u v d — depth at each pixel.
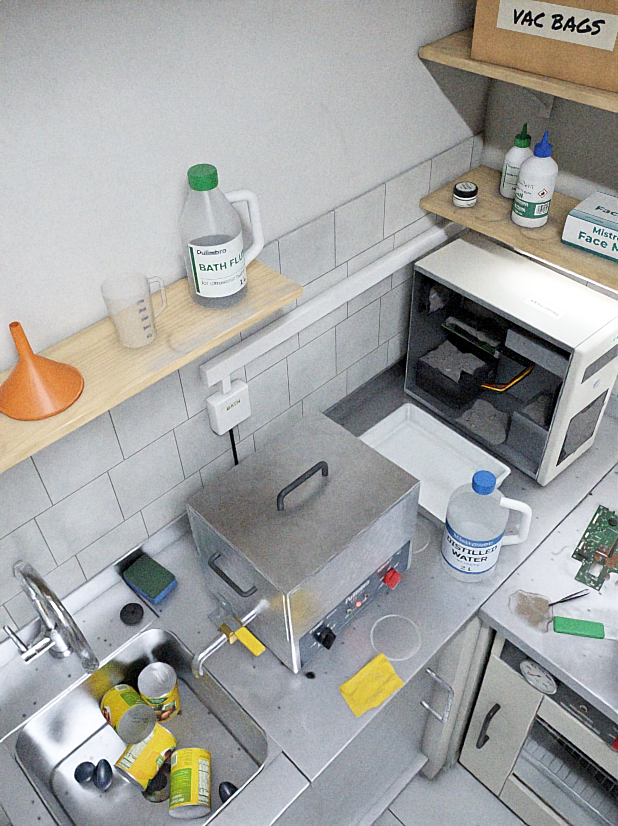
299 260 1.405
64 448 1.217
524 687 1.534
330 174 1.361
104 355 1.082
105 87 0.964
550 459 1.559
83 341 1.108
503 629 1.399
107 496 1.351
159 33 0.980
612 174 1.481
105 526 1.390
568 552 1.506
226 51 1.068
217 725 1.460
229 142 1.155
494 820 1.960
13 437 0.964
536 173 1.405
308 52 1.178
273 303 1.161
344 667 1.344
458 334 1.742
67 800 1.369
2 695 1.331
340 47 1.221
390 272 1.606
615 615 1.399
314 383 1.658
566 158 1.537
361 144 1.380
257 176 1.233
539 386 1.742
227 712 1.384
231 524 1.233
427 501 1.613
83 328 1.134
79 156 0.986
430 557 1.511
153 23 0.967
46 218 0.997
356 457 1.332
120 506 1.392
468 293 1.507
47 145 0.947
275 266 1.364
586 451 1.706
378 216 1.515
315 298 1.491
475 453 1.663
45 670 1.363
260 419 1.577
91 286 1.105
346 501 1.259
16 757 1.251
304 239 1.385
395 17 1.277
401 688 1.313
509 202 1.564
